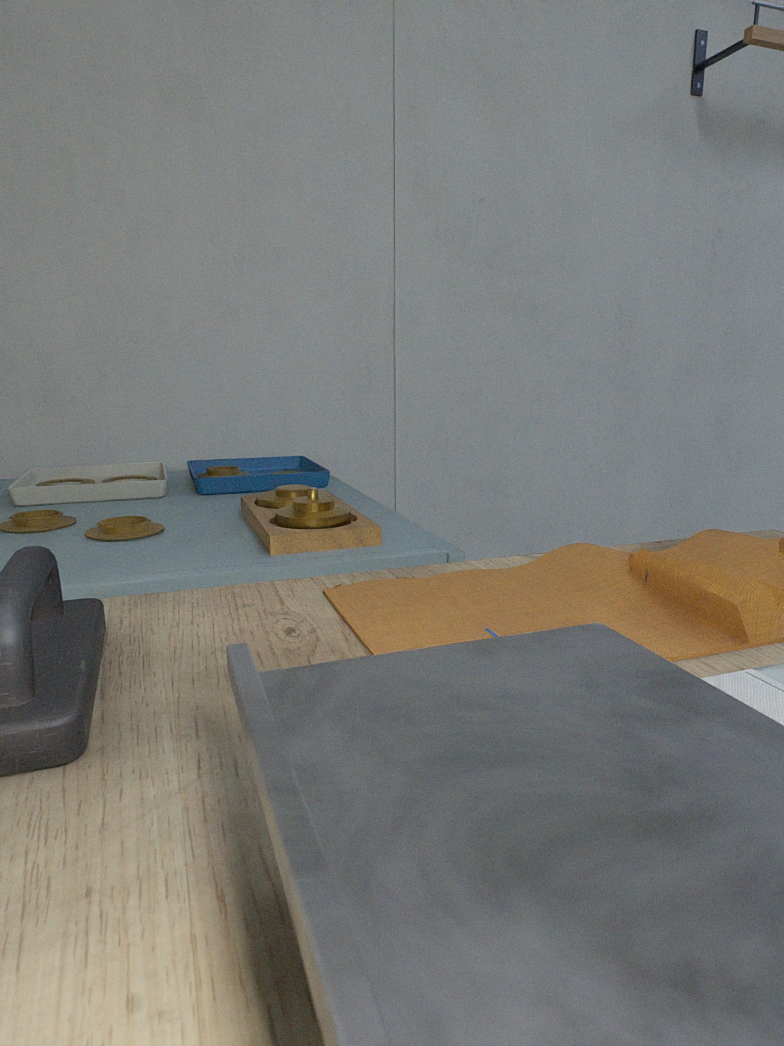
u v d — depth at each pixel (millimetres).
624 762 134
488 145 1092
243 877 202
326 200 1027
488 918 96
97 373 972
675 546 549
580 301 1204
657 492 1347
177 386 1011
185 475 966
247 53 952
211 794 242
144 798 240
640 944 91
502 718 150
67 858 210
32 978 169
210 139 958
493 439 1203
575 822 116
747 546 511
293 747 139
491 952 90
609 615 407
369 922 95
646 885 102
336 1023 72
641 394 1287
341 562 535
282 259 1023
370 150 1033
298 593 458
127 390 990
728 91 1215
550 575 476
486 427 1194
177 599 446
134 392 993
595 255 1195
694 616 404
